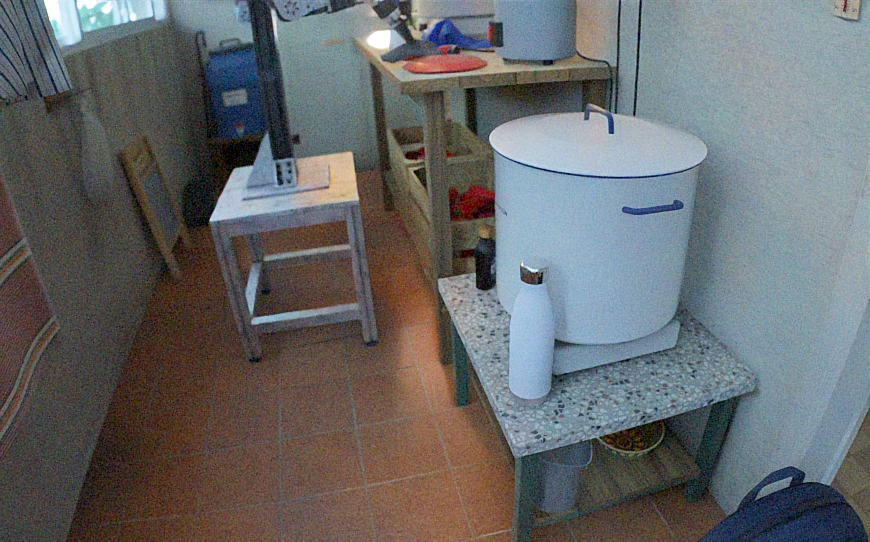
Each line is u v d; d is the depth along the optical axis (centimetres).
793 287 82.2
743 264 94.3
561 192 79.1
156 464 129.7
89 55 162.5
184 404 149.6
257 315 188.3
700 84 96.5
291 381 157.0
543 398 90.1
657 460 108.9
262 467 128.9
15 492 93.2
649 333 90.5
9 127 110.8
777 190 82.3
